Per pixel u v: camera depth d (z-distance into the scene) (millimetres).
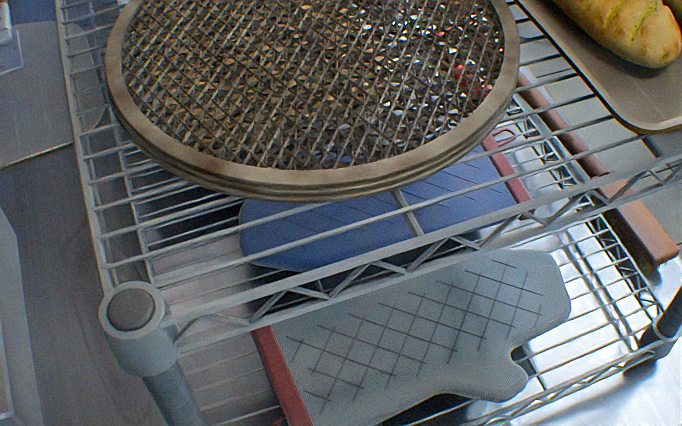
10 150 1024
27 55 1158
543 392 724
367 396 703
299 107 468
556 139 1026
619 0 474
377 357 728
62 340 838
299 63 489
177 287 884
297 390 706
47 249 920
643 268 890
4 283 794
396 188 427
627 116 436
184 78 482
